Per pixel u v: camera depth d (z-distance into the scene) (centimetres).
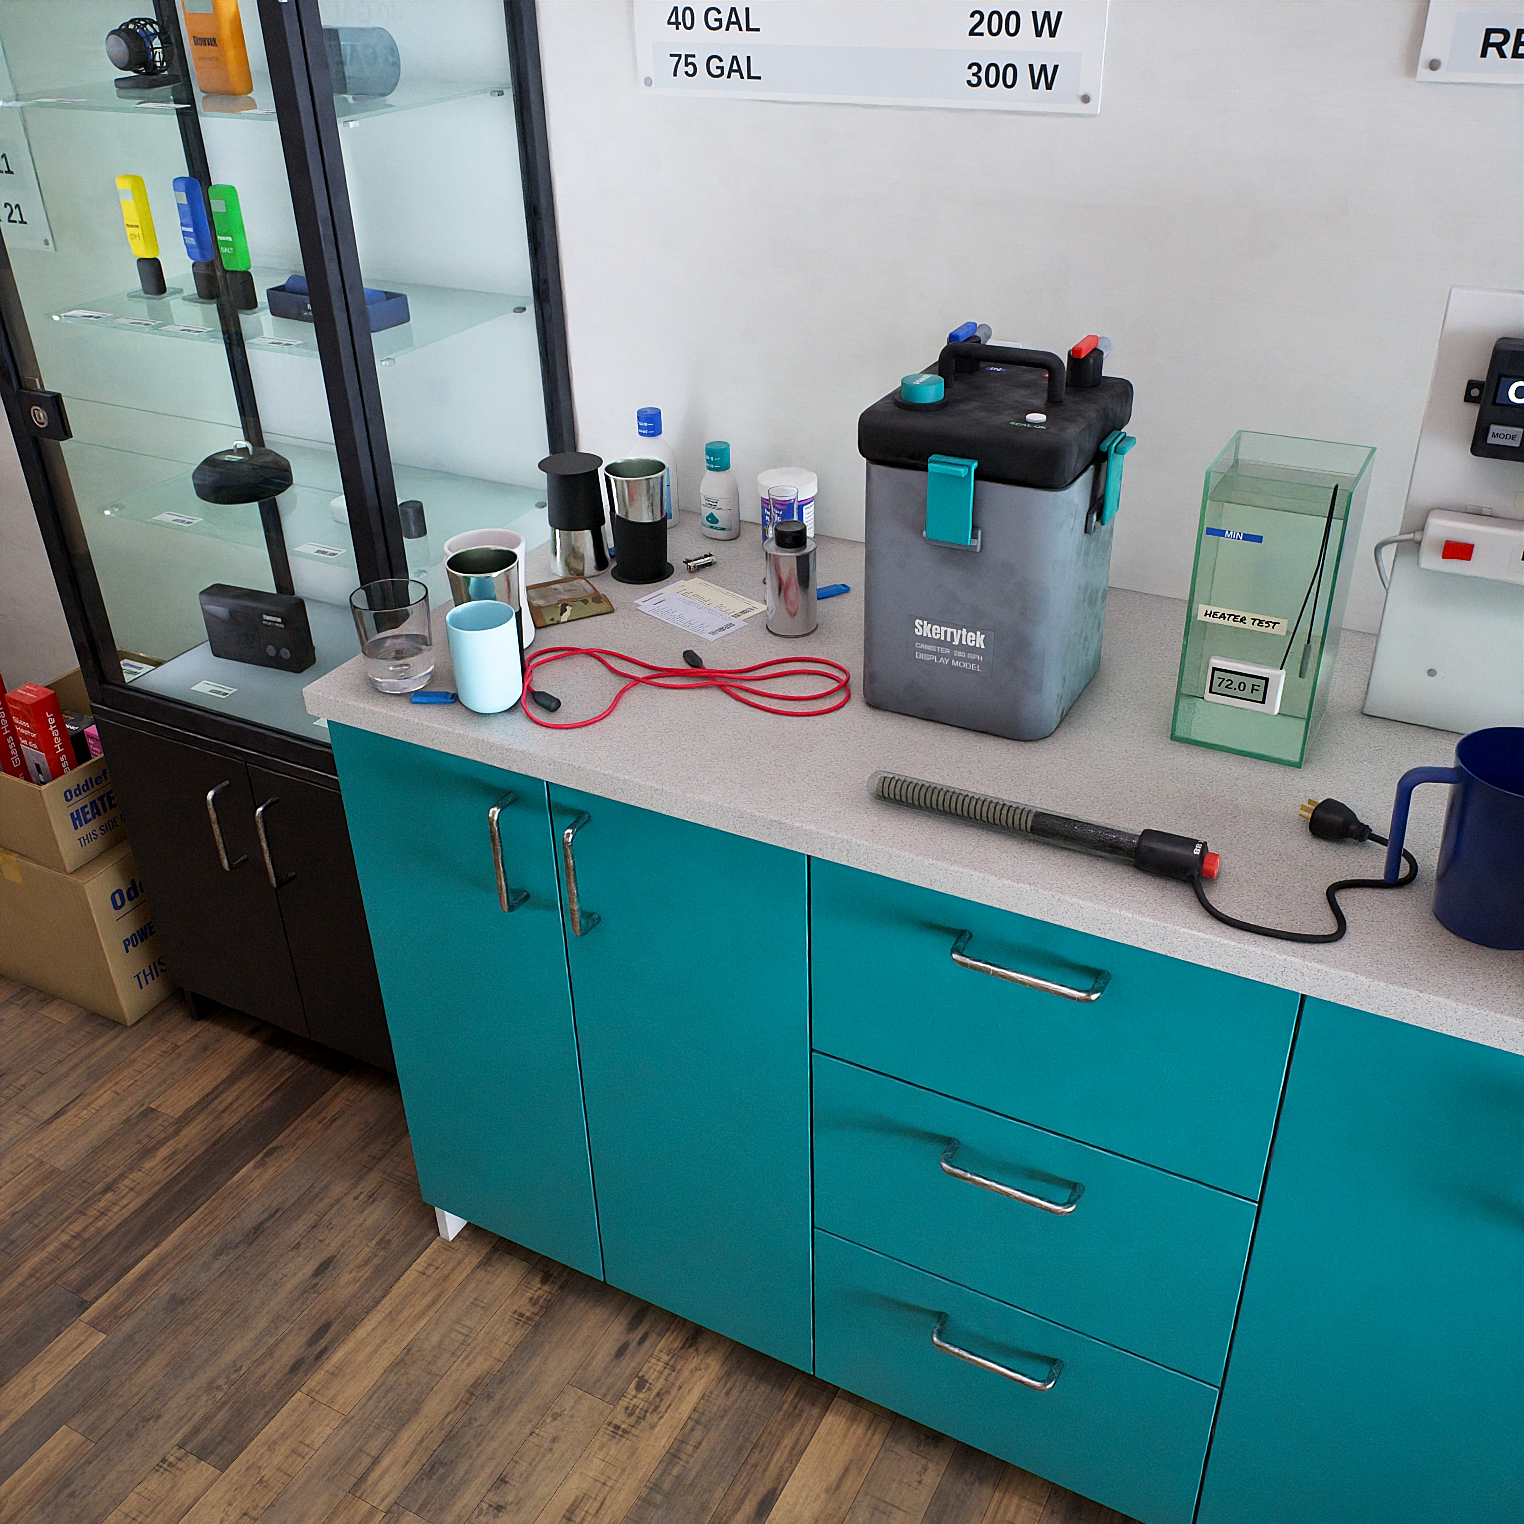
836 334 179.9
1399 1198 125.5
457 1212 200.7
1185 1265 140.9
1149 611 171.3
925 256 170.0
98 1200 217.7
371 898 176.6
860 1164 156.6
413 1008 183.1
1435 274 146.0
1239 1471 150.6
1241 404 160.7
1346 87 142.2
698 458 198.0
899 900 136.9
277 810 208.6
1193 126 150.2
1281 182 148.7
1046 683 143.3
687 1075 163.6
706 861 146.6
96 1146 227.0
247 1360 193.3
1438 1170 122.4
